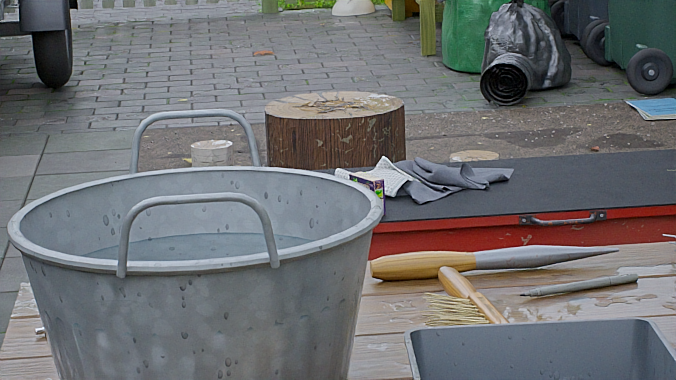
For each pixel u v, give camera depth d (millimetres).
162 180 1717
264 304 1431
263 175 1714
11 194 5729
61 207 1647
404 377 1586
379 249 3210
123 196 1700
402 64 7908
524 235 3230
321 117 4686
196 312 1417
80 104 7241
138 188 1708
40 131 6732
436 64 7873
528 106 6838
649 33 6949
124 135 6586
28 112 7128
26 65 8269
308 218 1690
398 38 8655
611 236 3247
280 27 9170
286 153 4720
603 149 6047
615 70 7543
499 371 1516
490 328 1509
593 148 6022
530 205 3243
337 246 1450
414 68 7787
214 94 7347
